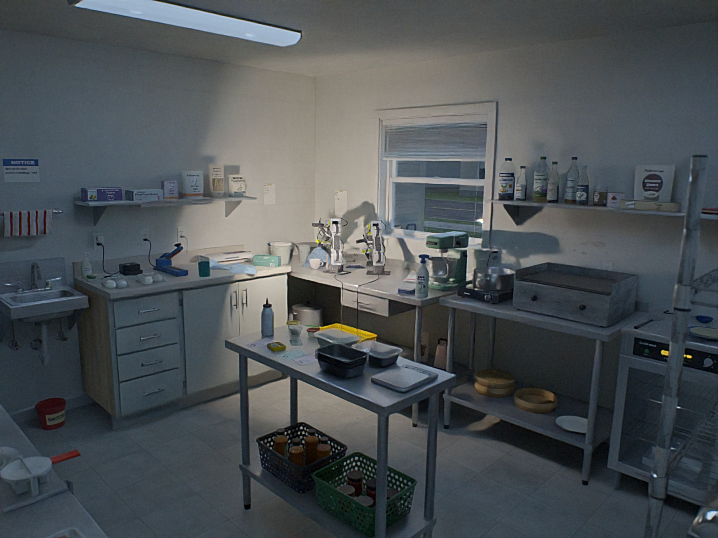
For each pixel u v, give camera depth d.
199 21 2.768
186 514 2.629
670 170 2.895
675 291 0.938
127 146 3.789
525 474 3.031
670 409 0.965
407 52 3.762
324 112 4.855
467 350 4.071
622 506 2.737
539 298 3.057
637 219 3.131
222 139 4.313
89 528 1.197
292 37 3.162
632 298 3.039
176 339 3.584
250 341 2.520
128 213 3.858
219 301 3.781
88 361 3.624
